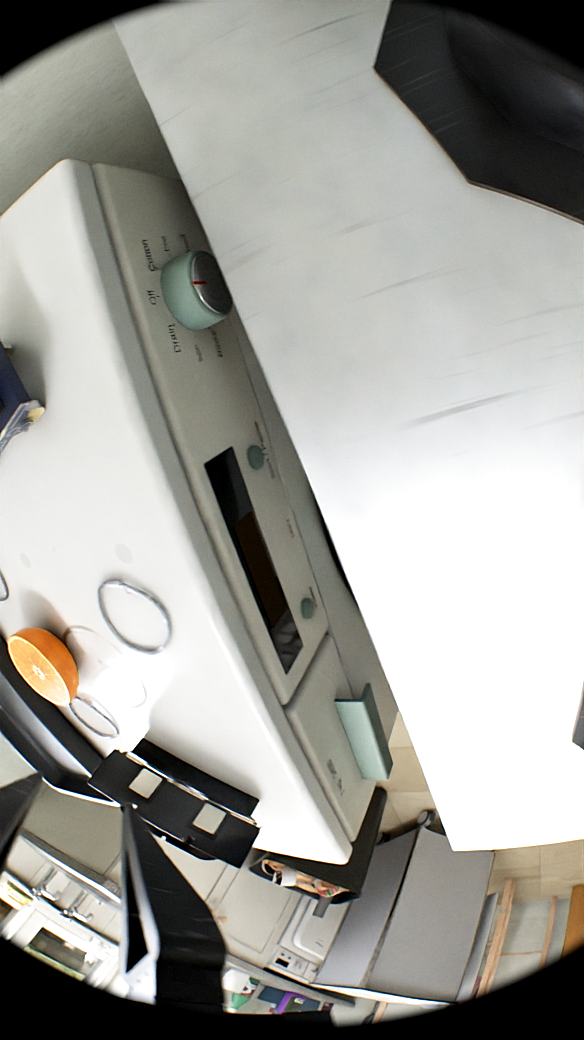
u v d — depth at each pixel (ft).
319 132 0.630
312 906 4.995
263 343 0.843
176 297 0.793
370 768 1.317
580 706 0.876
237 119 0.656
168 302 0.802
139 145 1.574
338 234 0.710
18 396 0.651
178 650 0.924
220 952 0.252
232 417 0.978
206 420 0.894
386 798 5.198
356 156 0.634
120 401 0.719
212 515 0.877
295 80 0.587
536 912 5.585
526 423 0.732
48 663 0.999
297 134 0.643
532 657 0.906
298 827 1.121
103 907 4.166
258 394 1.116
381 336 0.763
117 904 3.958
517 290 0.647
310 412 0.868
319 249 0.733
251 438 1.037
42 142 1.177
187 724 1.048
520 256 0.620
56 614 1.067
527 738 1.001
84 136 1.292
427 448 0.817
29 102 0.891
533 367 0.690
